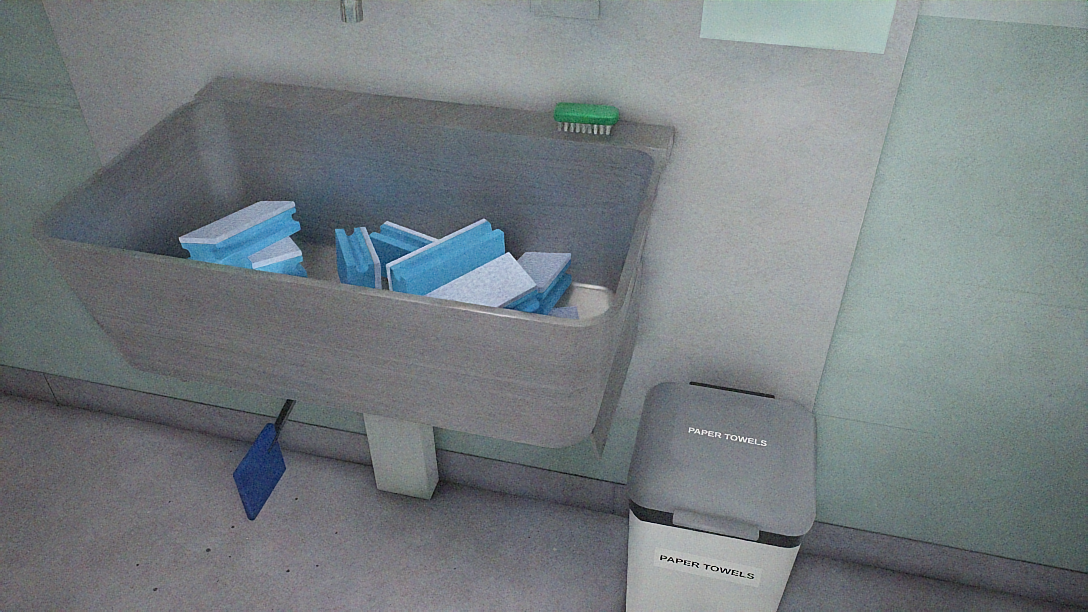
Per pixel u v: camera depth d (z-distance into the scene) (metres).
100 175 1.141
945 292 1.304
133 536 1.781
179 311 1.054
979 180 1.185
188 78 1.392
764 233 1.305
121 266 1.017
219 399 1.913
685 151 1.254
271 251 1.250
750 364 1.466
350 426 1.857
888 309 1.347
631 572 1.418
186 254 1.309
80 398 2.037
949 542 1.625
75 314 1.855
